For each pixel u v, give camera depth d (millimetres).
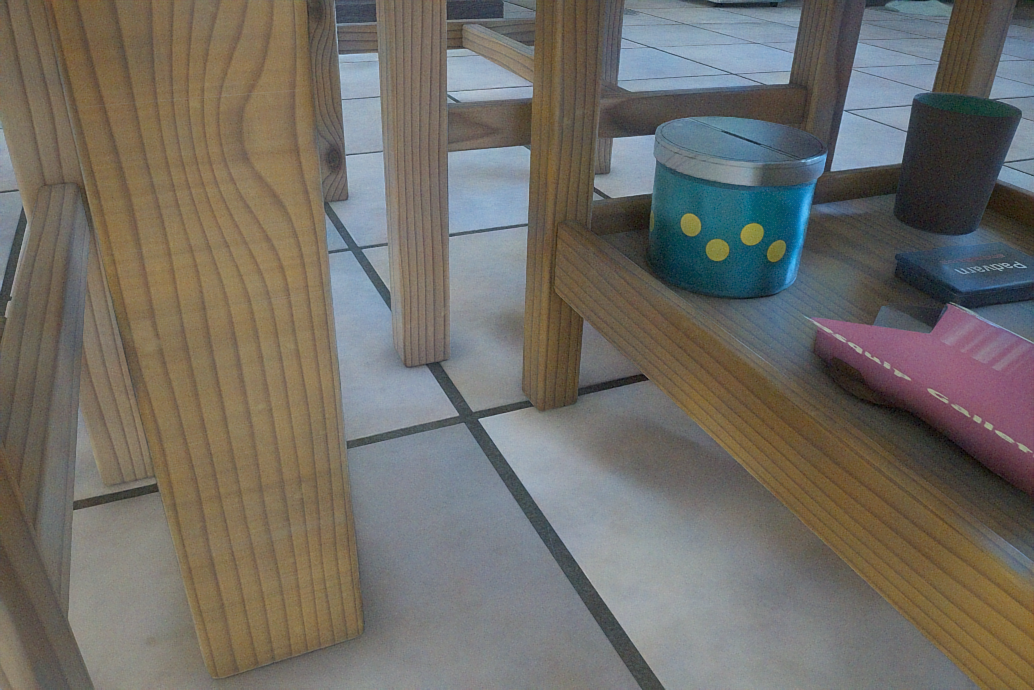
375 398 612
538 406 599
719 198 452
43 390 248
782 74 1777
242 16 258
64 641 155
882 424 372
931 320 395
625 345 472
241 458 335
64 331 291
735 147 460
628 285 457
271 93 273
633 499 520
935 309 389
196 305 296
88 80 248
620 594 449
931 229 588
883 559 313
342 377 636
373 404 605
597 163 1091
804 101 685
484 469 542
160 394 307
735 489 531
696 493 527
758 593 452
